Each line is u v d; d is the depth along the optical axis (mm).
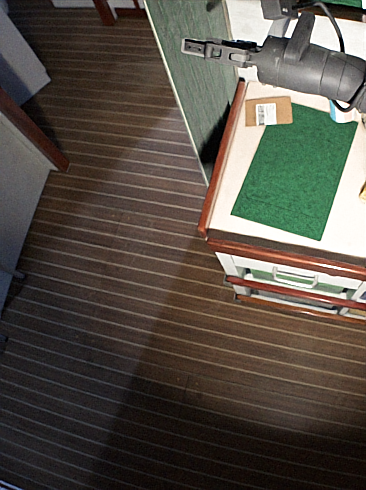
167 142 2127
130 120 2180
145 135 2148
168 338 1870
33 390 1846
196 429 1761
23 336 1916
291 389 1779
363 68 580
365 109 606
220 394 1793
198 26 851
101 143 2156
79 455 1758
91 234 2025
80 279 1970
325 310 1768
